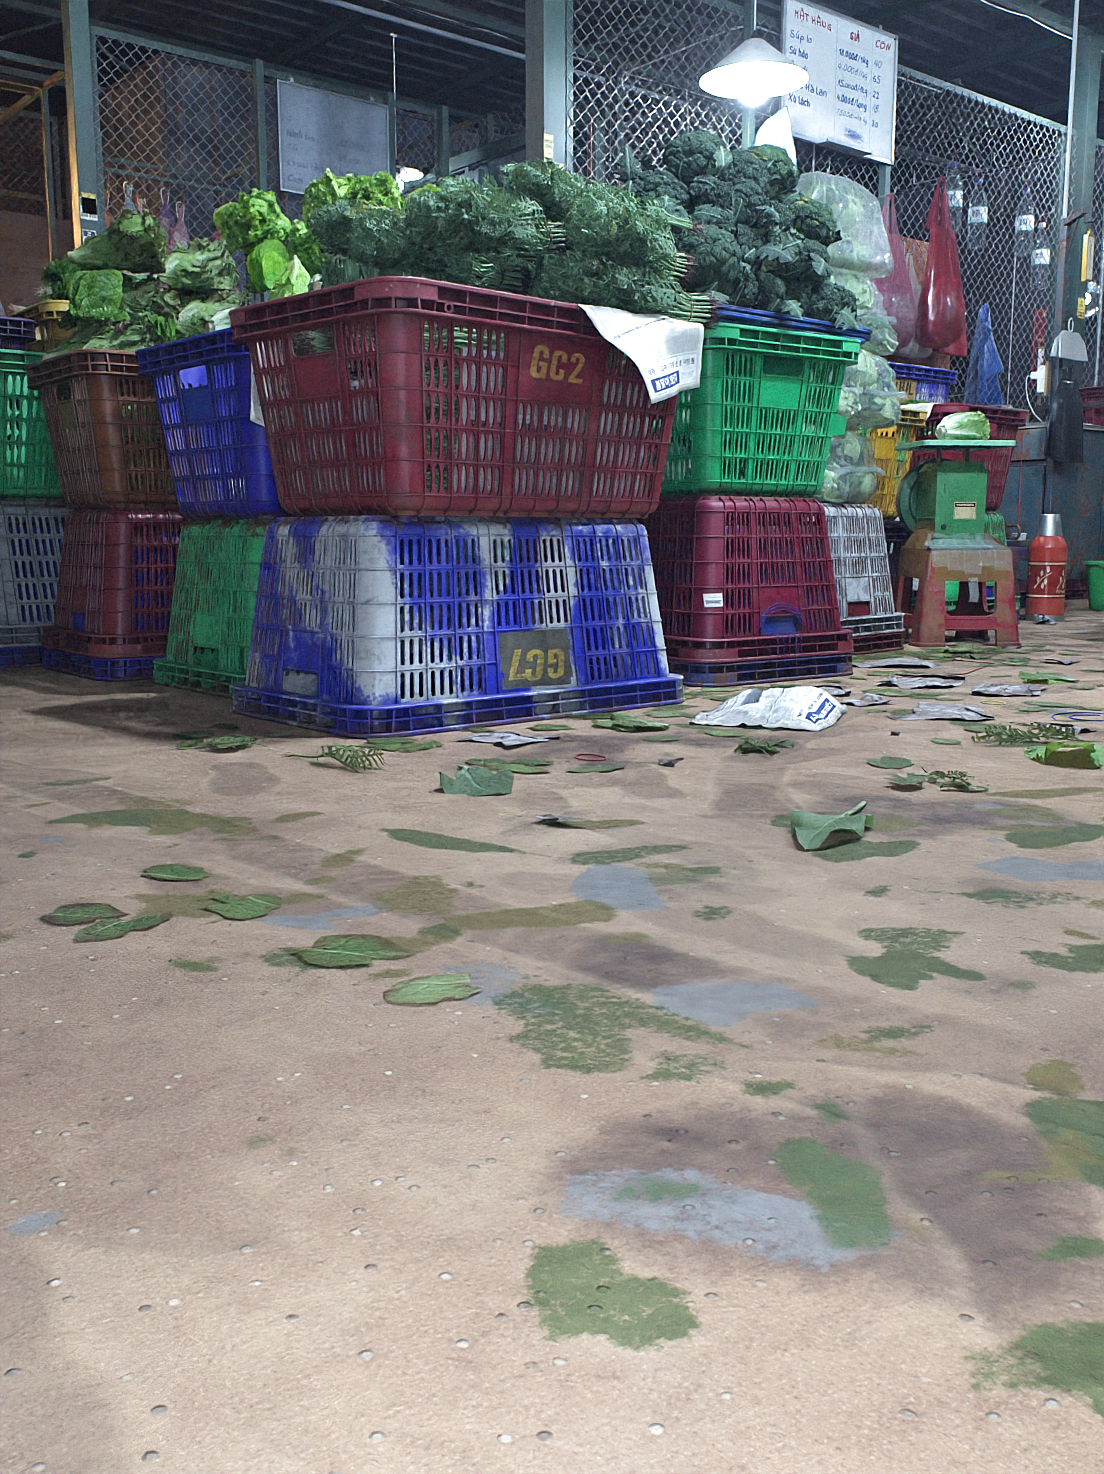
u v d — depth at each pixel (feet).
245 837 4.369
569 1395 1.536
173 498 9.270
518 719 7.005
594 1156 2.126
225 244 9.933
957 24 24.993
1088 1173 2.069
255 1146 2.161
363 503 6.658
